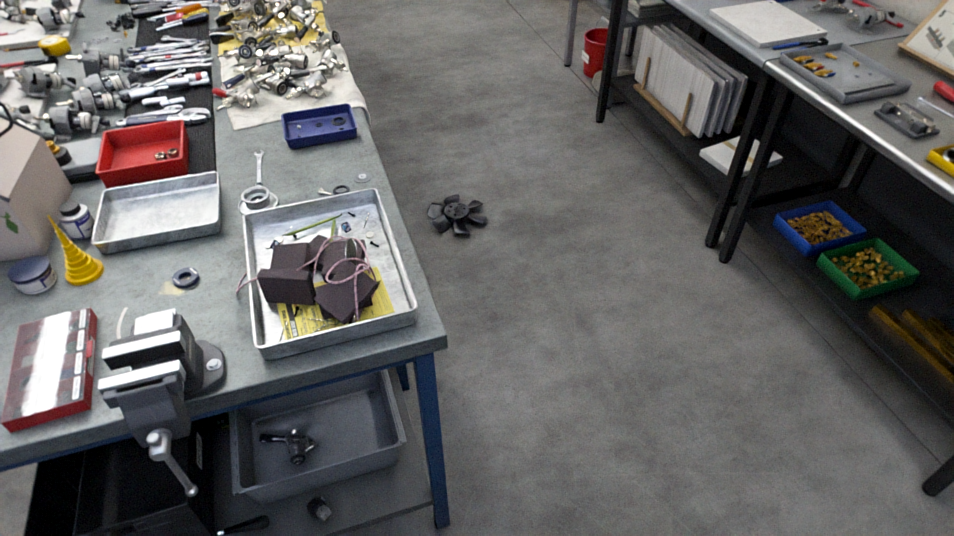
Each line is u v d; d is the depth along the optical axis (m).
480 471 1.965
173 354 0.976
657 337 2.352
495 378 2.221
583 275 2.592
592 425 2.082
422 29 4.349
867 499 1.893
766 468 1.967
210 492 1.672
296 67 1.971
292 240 1.375
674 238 2.756
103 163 1.514
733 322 2.403
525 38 4.236
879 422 2.084
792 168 2.707
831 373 2.229
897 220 2.433
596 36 3.824
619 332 2.370
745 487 1.922
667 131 2.926
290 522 1.650
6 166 1.292
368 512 1.669
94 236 1.338
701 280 2.568
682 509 1.874
